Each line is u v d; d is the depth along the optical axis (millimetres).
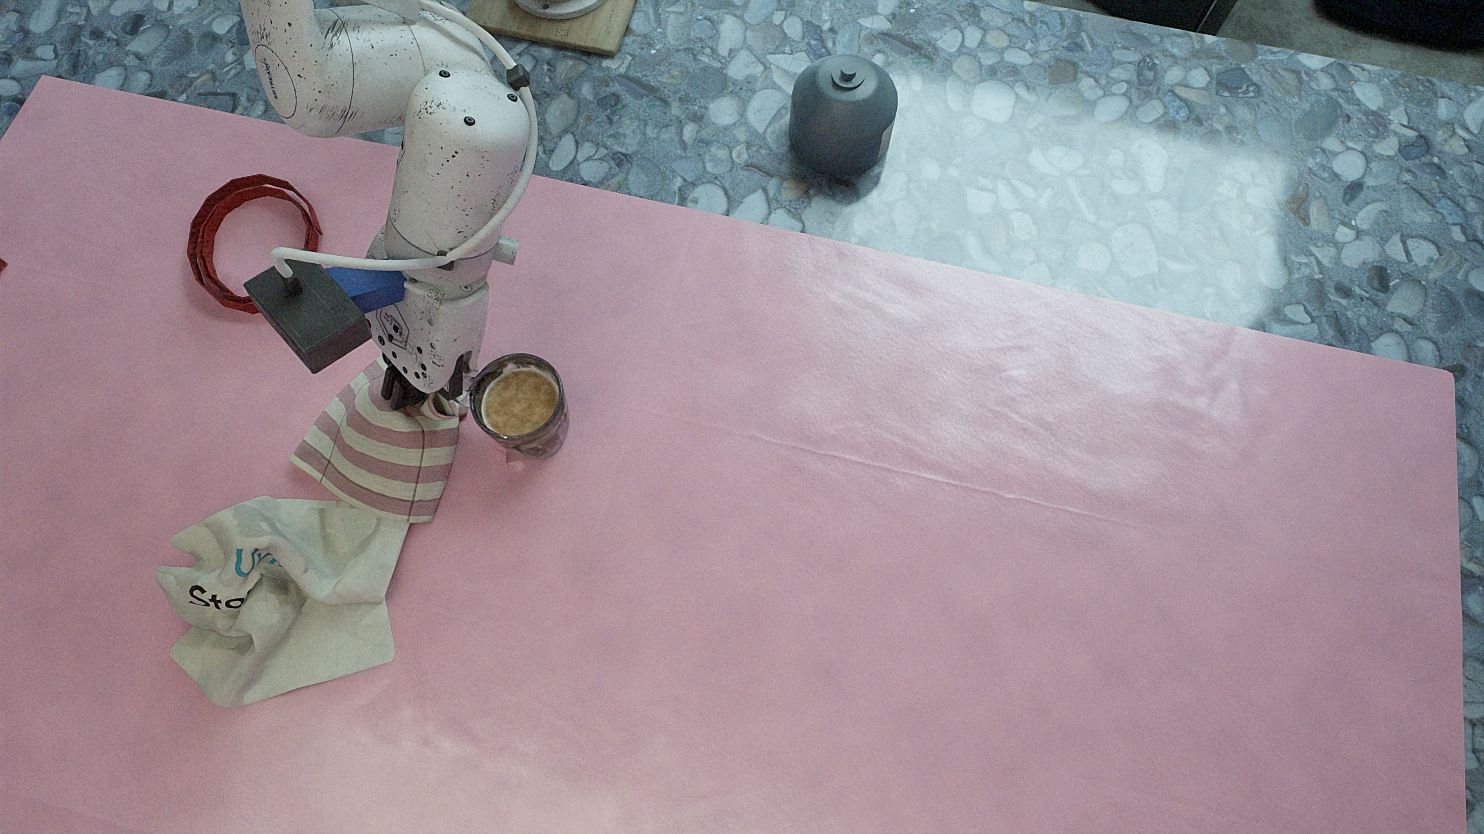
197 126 1006
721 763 773
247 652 774
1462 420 879
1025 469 862
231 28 1055
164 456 872
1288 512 847
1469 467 863
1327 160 984
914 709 788
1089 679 796
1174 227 956
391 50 578
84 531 846
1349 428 876
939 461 865
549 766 773
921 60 1034
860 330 915
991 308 923
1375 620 811
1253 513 846
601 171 984
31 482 863
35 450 874
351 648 806
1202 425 878
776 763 773
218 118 1010
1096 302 925
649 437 875
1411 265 939
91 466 868
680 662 802
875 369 900
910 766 772
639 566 832
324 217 964
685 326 917
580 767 773
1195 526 842
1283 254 944
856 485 857
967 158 987
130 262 945
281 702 792
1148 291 930
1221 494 853
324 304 606
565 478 862
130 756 777
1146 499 851
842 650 805
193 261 927
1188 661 801
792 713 787
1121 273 937
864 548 837
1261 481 858
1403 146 990
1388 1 2052
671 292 930
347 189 976
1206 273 937
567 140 998
